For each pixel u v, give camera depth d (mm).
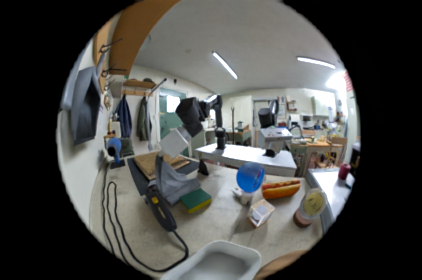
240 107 3161
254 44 895
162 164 265
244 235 103
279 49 789
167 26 512
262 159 442
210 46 1088
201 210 195
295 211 107
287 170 307
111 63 239
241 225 133
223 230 127
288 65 1122
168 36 719
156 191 215
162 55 1144
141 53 880
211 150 695
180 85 2223
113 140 339
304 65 816
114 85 488
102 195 121
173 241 89
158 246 65
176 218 159
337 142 281
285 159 385
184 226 137
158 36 653
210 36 843
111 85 459
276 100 510
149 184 265
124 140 1005
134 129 1389
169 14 305
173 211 182
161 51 1025
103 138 405
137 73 1226
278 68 1390
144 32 166
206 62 1595
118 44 137
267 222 119
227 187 296
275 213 136
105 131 491
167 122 2022
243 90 3301
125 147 1028
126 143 1031
